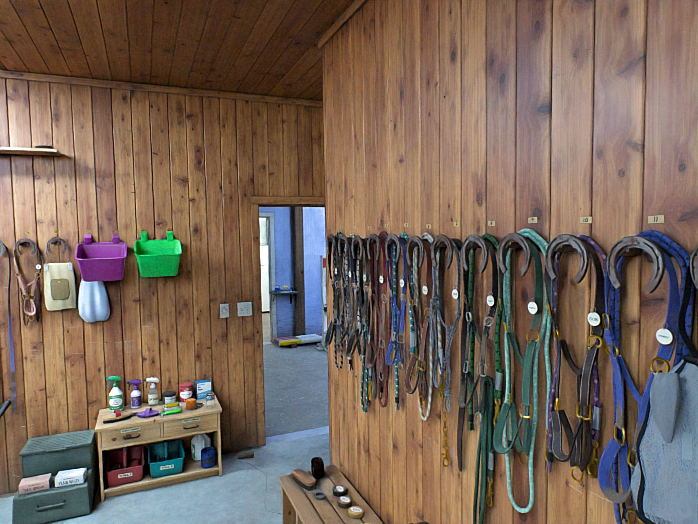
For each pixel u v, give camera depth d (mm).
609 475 1081
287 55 3056
